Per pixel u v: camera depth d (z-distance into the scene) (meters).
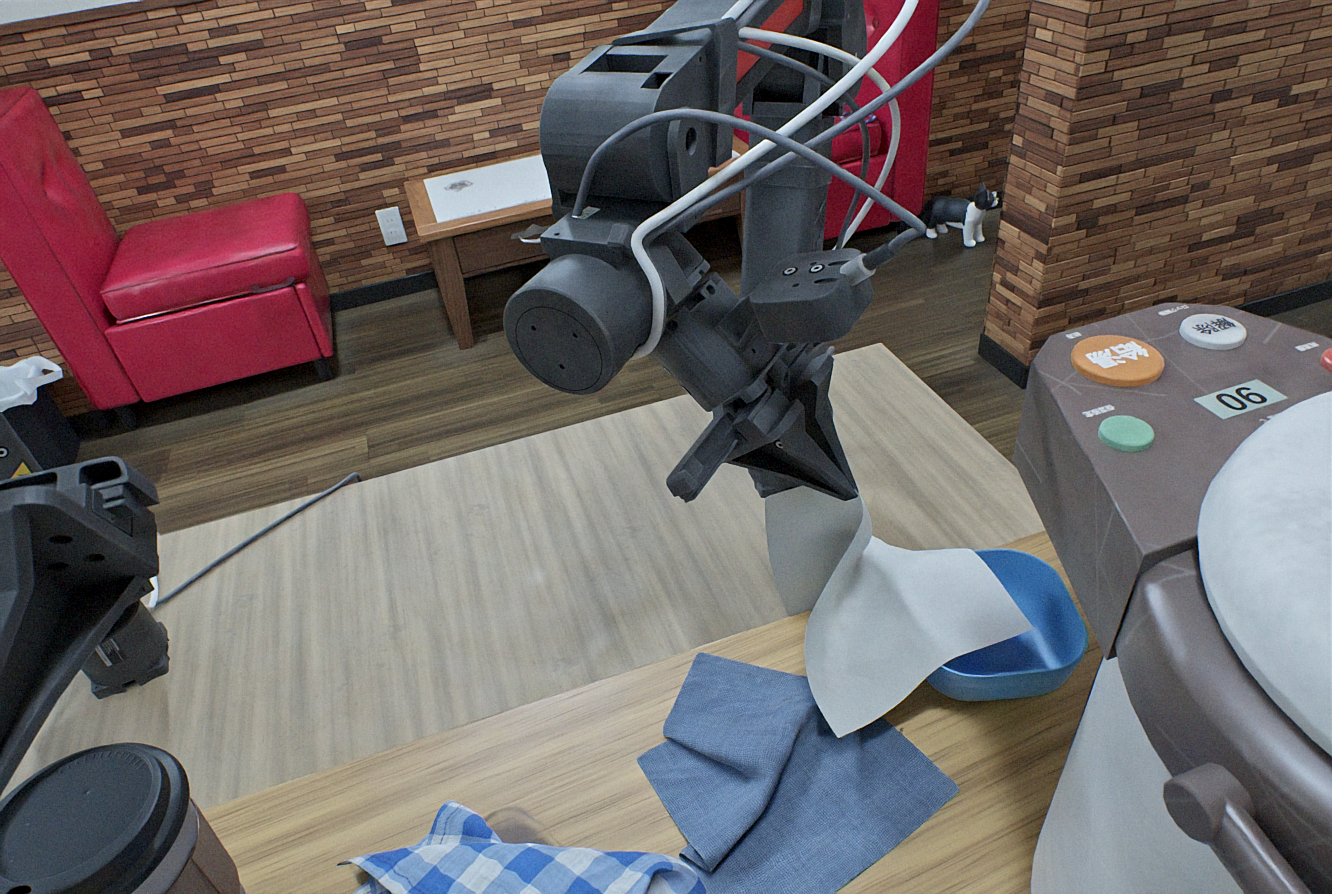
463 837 0.470
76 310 2.167
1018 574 0.563
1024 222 1.995
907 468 0.793
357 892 0.463
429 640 0.686
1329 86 1.930
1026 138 1.900
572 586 0.718
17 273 2.072
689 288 0.450
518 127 2.731
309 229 2.545
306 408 2.431
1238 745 0.225
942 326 2.444
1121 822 0.295
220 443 2.335
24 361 2.214
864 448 0.822
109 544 0.241
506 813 0.495
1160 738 0.258
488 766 0.521
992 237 2.849
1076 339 0.363
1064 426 0.323
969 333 2.403
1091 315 2.104
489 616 0.701
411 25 2.468
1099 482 0.295
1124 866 0.298
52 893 0.348
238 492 2.155
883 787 0.484
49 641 0.246
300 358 2.435
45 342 2.268
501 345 2.599
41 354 2.282
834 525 0.559
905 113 2.565
